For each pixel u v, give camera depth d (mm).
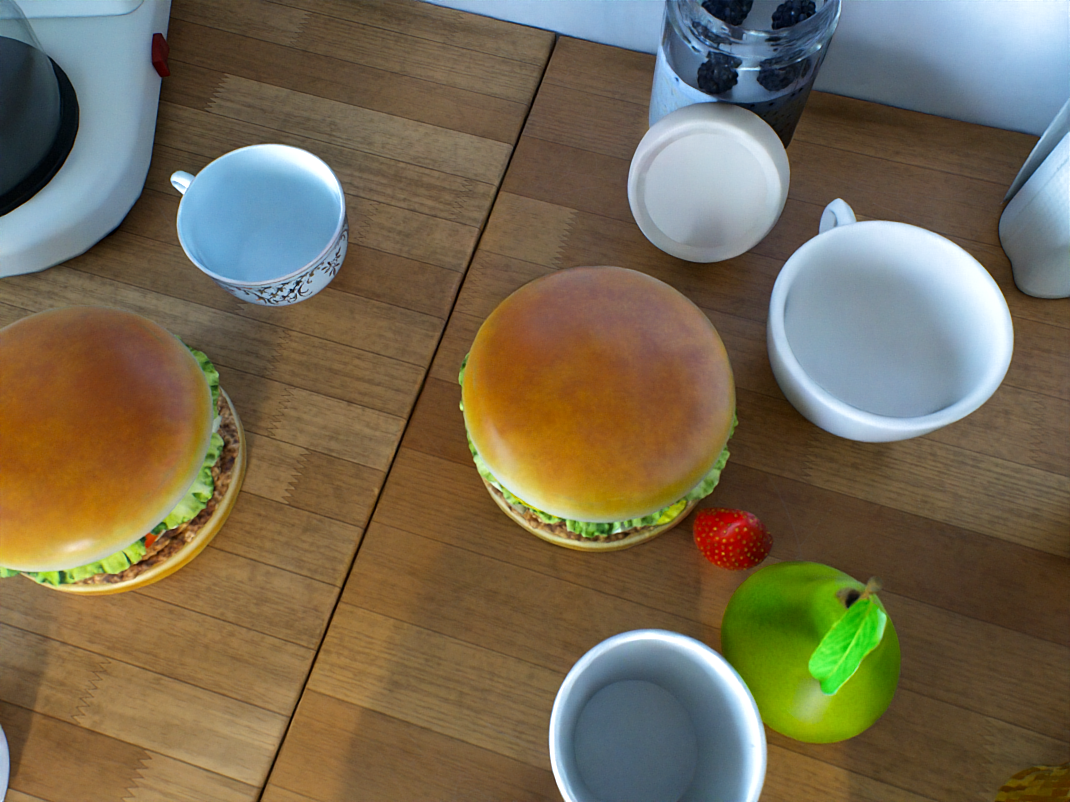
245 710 420
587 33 567
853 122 539
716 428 389
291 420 474
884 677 365
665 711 409
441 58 565
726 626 394
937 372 449
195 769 411
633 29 553
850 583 350
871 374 462
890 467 457
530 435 381
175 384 400
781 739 410
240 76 563
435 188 528
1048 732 409
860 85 539
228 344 492
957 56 501
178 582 443
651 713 409
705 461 386
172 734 417
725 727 361
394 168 534
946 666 420
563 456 377
